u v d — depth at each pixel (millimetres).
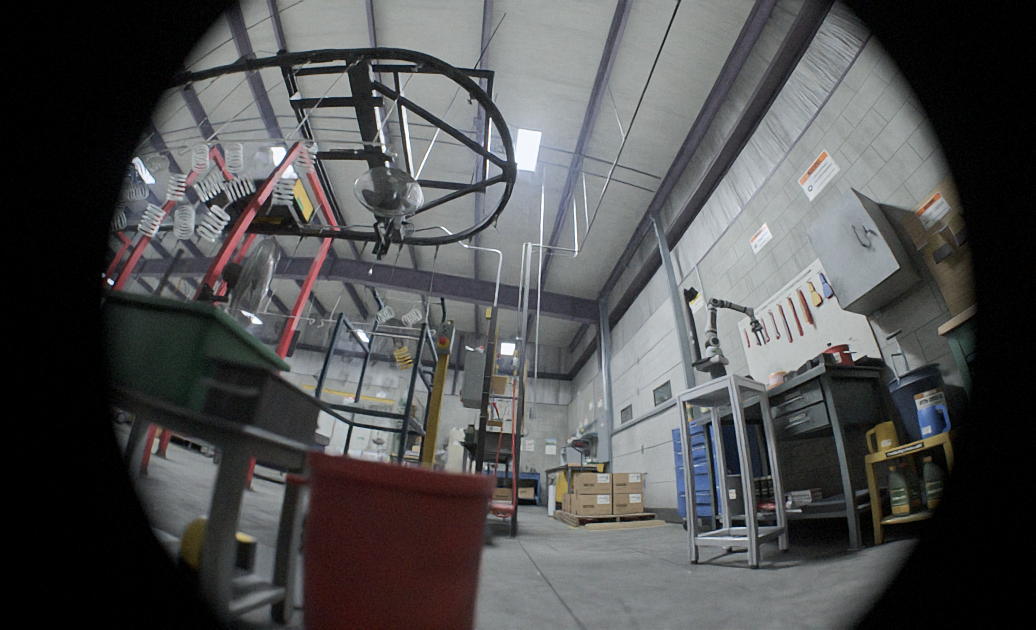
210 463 3234
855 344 1610
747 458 1295
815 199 1989
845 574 697
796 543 1325
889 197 1357
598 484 3604
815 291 1983
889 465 1230
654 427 4071
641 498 3590
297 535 580
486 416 2535
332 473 432
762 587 828
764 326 2508
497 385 2682
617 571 1339
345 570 370
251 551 504
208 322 502
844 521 1423
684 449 1633
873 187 1469
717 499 1986
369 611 348
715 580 1020
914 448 821
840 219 1504
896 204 1311
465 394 2472
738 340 2860
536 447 8780
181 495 1147
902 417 1052
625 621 741
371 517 410
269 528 1238
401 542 408
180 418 416
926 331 1129
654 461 3917
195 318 496
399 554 400
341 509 411
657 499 3661
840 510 1066
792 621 525
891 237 1264
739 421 1388
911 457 1075
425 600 390
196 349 475
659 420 3971
